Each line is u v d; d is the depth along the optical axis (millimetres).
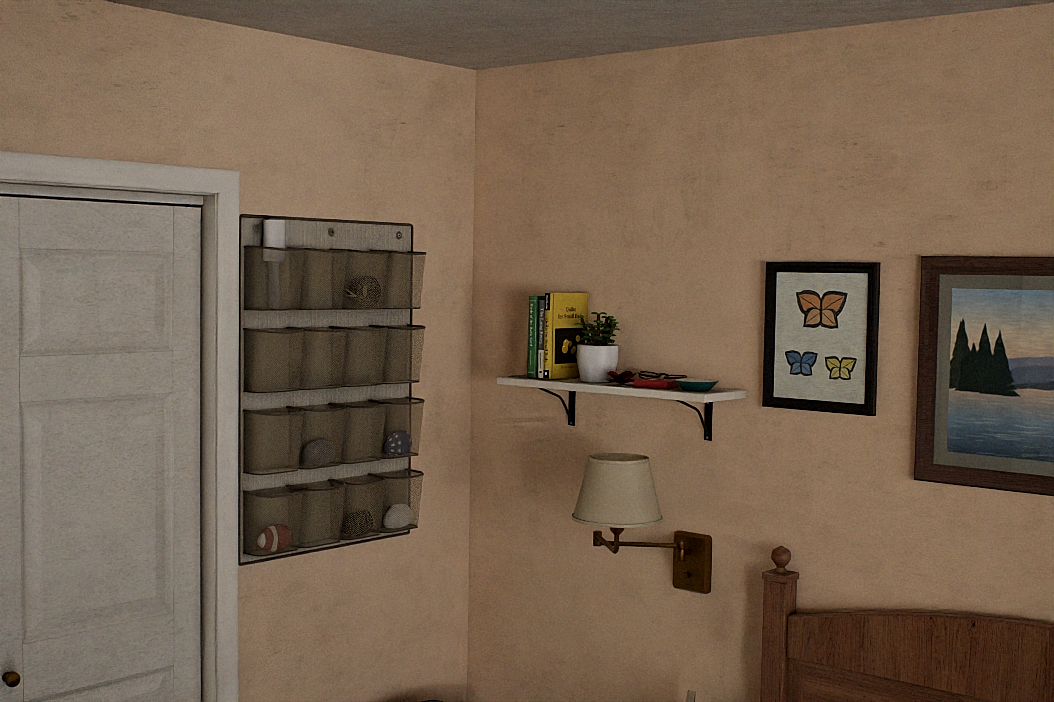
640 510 3010
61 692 2912
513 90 3678
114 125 2893
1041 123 2732
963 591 2876
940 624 2835
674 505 3370
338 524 3409
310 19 3044
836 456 3067
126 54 2906
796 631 3066
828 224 3061
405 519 3549
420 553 3696
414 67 3584
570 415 3569
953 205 2863
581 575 3577
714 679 3308
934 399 2890
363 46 3399
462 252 3766
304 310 3328
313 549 3389
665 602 3399
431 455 3711
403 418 3613
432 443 3711
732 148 3223
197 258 3133
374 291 3447
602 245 3493
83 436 2925
